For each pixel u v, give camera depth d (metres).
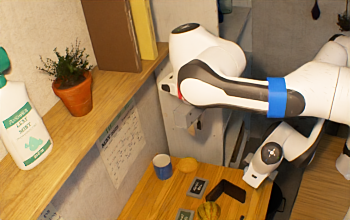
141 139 1.290
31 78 0.683
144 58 0.908
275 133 0.868
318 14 1.575
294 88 0.480
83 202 0.953
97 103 0.746
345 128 1.874
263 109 0.517
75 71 0.662
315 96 0.475
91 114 0.710
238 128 1.925
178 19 1.092
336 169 1.202
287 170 2.199
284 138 0.853
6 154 0.625
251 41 1.966
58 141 0.642
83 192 0.949
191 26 0.627
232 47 0.608
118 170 1.134
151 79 1.326
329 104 0.469
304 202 1.102
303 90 0.476
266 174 0.927
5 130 0.505
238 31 1.494
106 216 1.104
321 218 1.019
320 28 1.742
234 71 0.592
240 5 1.835
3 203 0.501
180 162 1.322
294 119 2.274
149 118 1.361
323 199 1.090
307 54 1.899
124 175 1.182
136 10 0.810
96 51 0.851
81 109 0.691
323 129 0.823
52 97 0.767
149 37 0.852
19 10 0.603
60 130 0.674
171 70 1.256
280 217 1.868
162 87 0.754
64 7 0.748
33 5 0.641
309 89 0.475
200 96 0.555
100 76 0.862
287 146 0.860
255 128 2.496
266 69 2.114
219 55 0.579
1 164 0.597
